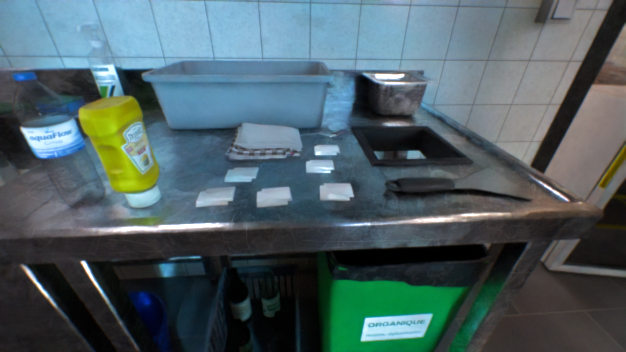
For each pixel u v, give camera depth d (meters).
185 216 0.339
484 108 0.963
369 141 0.666
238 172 0.450
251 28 0.778
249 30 0.780
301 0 0.752
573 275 1.338
